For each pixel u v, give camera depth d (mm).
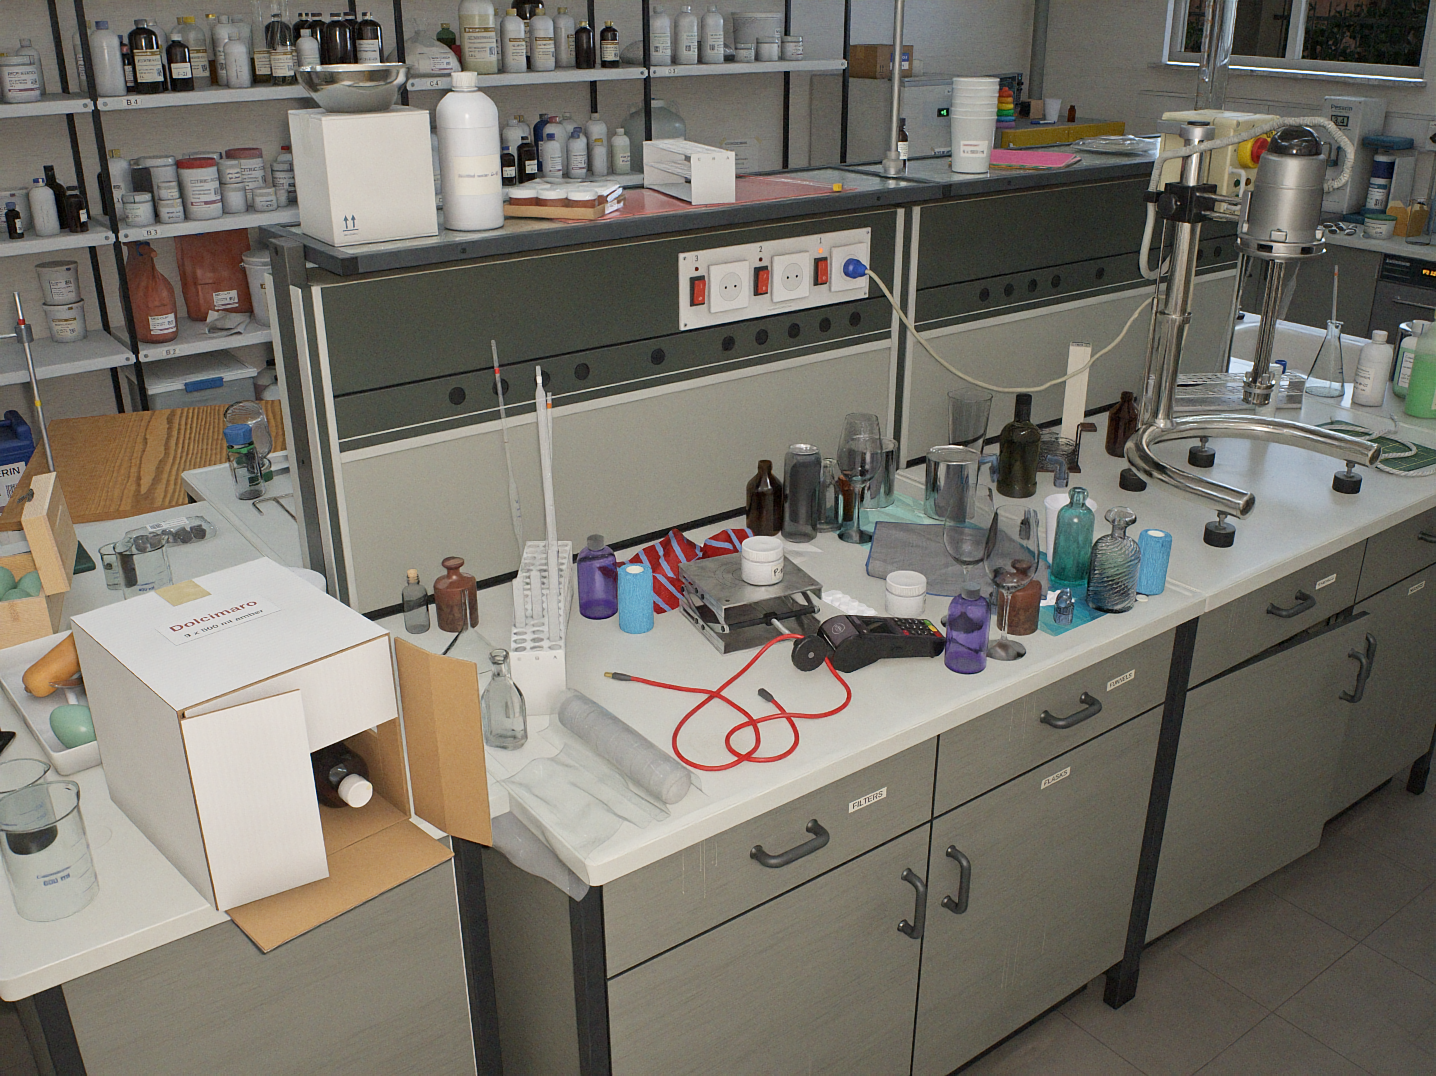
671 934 1660
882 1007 2010
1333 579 2491
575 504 2251
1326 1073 2354
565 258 2082
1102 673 2085
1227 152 2454
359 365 1929
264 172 4566
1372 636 2618
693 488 2399
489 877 1856
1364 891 2837
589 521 2280
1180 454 2807
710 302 2267
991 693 1864
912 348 2619
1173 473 2393
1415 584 2747
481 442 2100
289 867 1438
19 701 1832
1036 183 2548
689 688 1862
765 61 5499
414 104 5031
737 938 1742
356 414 1951
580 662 1950
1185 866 2482
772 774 1673
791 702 1841
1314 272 5437
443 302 1979
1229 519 2465
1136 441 2550
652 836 1547
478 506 2135
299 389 1932
